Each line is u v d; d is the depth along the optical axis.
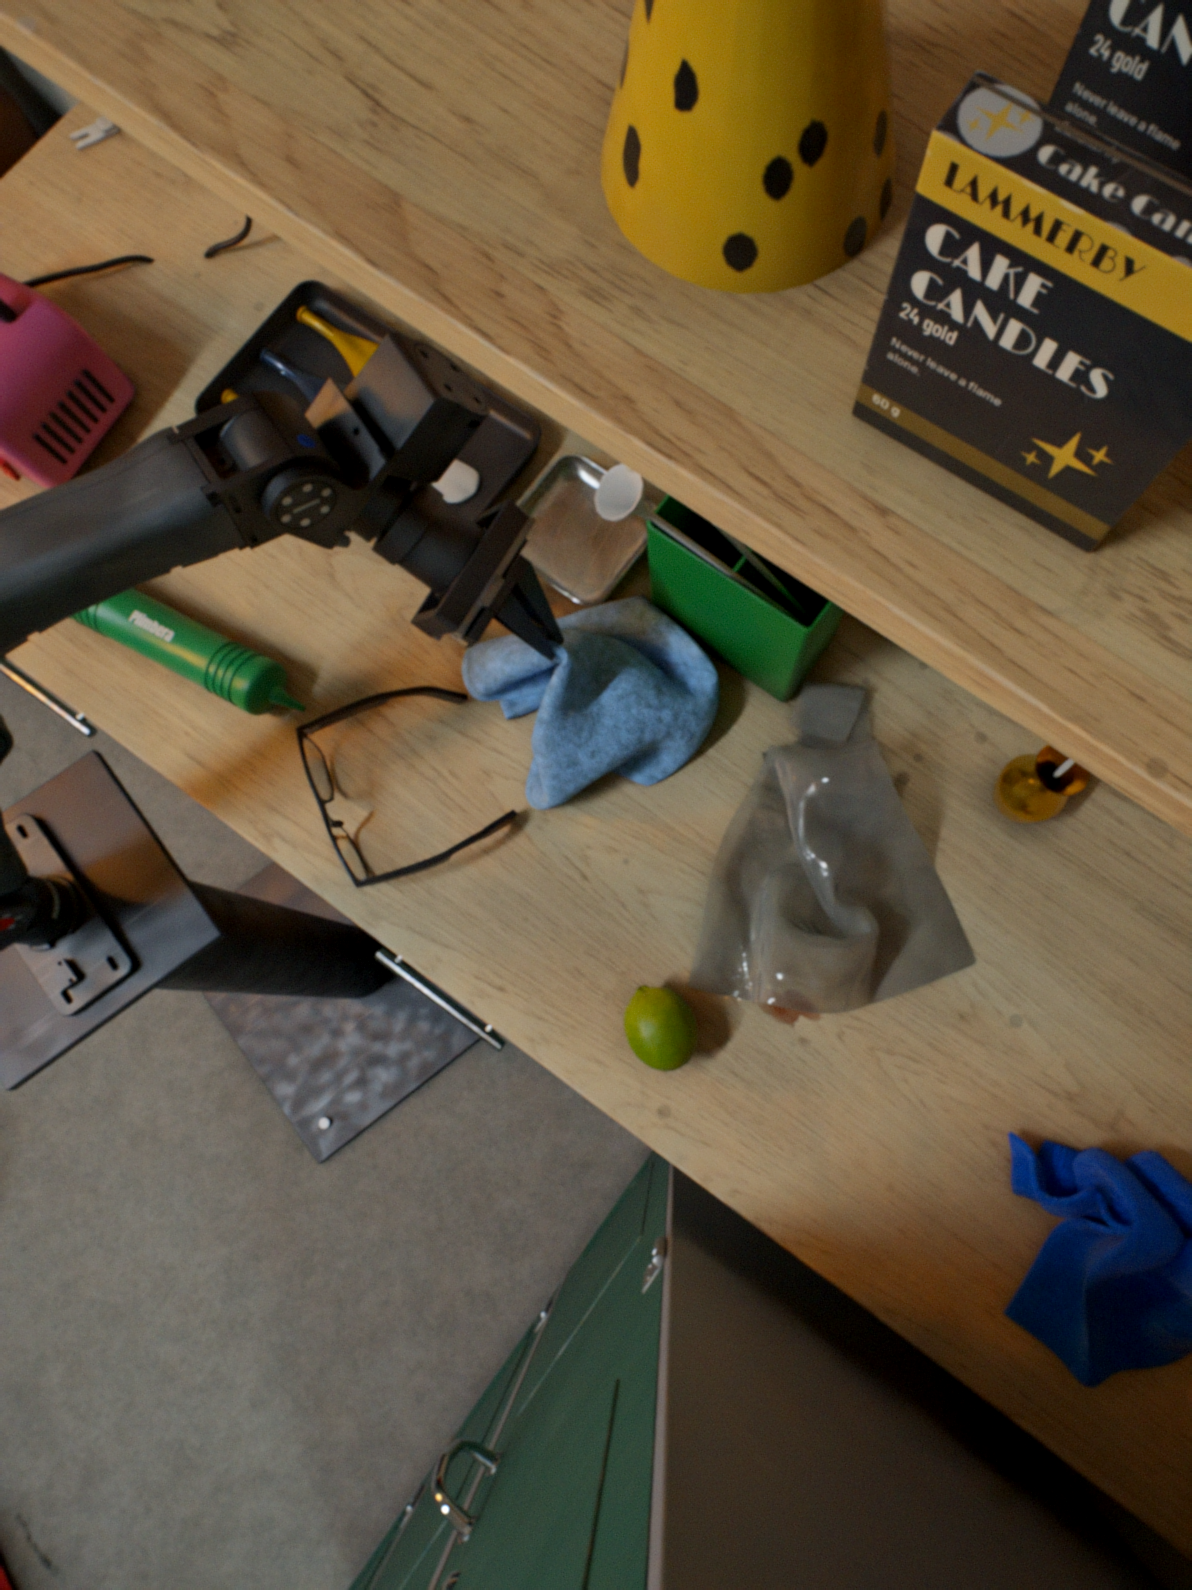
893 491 0.300
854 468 0.302
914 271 0.242
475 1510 0.729
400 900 0.798
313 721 0.781
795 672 0.756
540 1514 0.490
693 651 0.800
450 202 0.322
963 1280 0.738
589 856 0.805
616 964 0.787
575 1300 1.056
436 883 0.801
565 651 0.726
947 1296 0.736
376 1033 1.645
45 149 0.945
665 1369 0.448
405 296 0.318
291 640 0.844
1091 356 0.233
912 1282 0.738
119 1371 1.552
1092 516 0.280
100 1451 1.529
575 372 0.309
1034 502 0.289
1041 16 0.336
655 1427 0.405
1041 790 0.755
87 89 0.340
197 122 0.328
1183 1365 0.726
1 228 0.927
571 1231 1.592
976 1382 0.724
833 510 0.299
